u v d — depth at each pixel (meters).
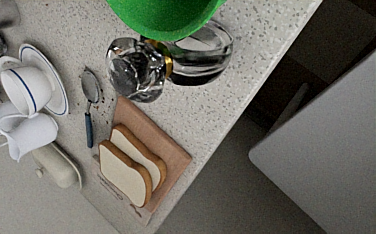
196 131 0.314
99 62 0.365
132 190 0.416
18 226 0.633
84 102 0.449
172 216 0.769
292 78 1.006
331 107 0.506
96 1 0.308
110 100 0.396
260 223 0.842
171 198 0.430
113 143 0.404
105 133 0.458
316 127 0.545
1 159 0.716
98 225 0.692
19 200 0.669
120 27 0.305
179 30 0.126
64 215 0.681
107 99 0.400
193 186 0.850
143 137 0.367
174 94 0.306
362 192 0.552
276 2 0.193
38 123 0.541
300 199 0.663
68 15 0.356
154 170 0.369
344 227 0.623
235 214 0.834
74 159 0.620
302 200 0.661
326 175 0.585
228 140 1.018
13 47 0.521
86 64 0.388
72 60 0.406
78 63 0.400
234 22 0.220
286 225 0.866
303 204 0.665
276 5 0.194
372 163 0.510
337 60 0.882
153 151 0.369
